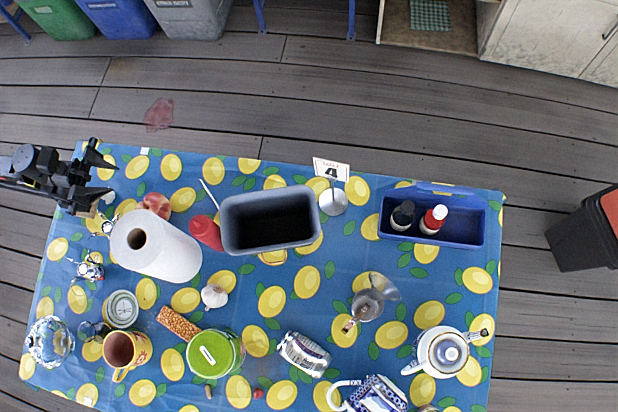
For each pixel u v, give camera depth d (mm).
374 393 779
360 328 916
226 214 882
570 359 1519
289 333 876
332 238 982
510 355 1546
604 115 1840
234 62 2034
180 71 2040
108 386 899
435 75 1947
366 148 1851
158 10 1853
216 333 811
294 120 1912
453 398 856
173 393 890
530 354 1541
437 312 916
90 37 2148
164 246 766
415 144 1844
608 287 1594
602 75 1747
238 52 2052
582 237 1369
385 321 917
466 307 915
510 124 1848
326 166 791
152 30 2101
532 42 1671
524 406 1478
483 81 1926
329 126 1893
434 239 962
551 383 1496
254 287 957
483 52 1814
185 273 916
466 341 797
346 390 877
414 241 945
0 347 1654
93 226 1026
